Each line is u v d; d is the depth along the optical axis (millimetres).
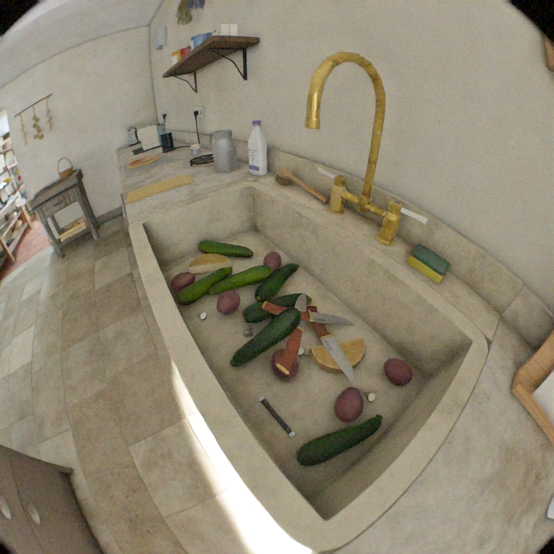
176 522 632
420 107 336
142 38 1208
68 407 955
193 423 1021
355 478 262
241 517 693
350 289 597
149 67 1584
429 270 438
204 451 923
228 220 818
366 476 238
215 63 797
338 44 364
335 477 340
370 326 586
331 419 430
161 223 664
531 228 248
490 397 247
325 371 510
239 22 509
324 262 642
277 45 497
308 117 302
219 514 696
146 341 1354
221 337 575
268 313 580
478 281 399
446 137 331
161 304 399
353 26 290
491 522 89
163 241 706
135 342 1343
